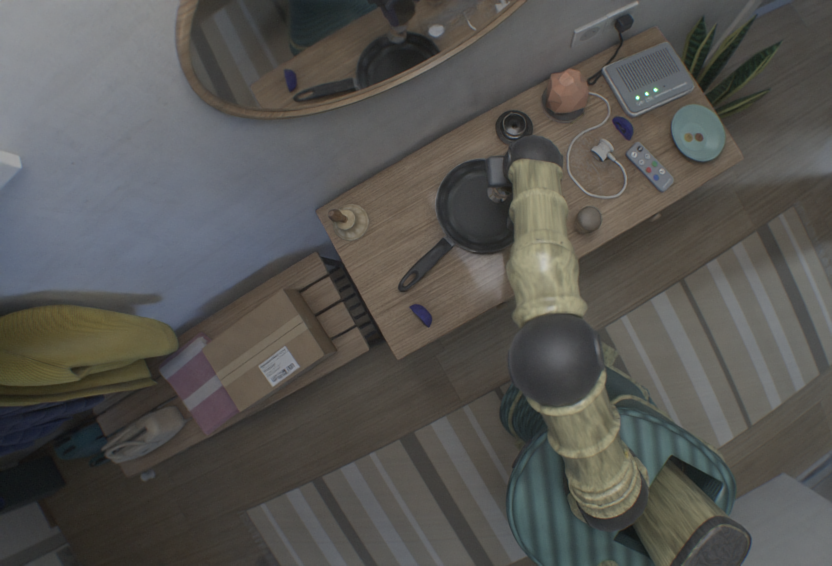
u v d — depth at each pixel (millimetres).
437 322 1277
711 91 1447
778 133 1913
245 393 1564
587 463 661
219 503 2176
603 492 711
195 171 841
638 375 1967
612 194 1232
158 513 2217
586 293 2009
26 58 407
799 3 1898
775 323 1893
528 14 905
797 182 1897
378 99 958
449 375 2066
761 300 1906
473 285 1269
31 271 788
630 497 755
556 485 950
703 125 1194
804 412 1861
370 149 1174
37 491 2077
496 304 1261
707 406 1923
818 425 1847
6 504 1848
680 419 1937
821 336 1858
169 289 1306
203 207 986
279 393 1685
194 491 2193
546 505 952
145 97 591
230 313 1715
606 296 1999
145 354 1152
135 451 1576
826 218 1873
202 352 1689
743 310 1916
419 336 1281
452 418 2055
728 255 1932
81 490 2282
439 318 1276
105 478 2261
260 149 900
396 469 2076
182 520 2199
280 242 1462
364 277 1302
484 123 1277
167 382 1740
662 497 887
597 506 730
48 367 834
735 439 1904
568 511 945
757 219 1921
